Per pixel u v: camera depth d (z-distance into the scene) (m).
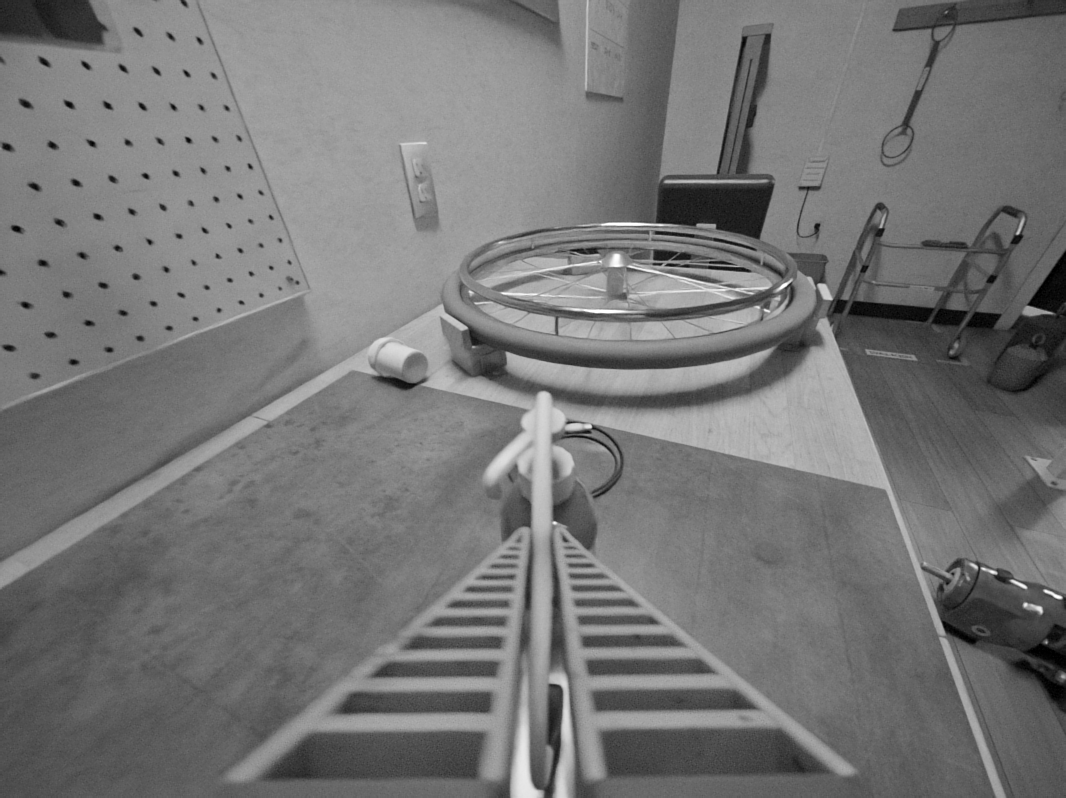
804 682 0.234
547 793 0.200
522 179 1.031
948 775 0.198
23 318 0.313
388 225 0.657
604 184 1.667
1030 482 1.448
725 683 0.066
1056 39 1.820
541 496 0.158
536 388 0.524
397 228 0.676
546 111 1.074
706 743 0.057
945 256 2.389
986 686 0.939
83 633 0.276
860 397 1.934
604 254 1.884
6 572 0.324
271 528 0.346
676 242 0.852
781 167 2.471
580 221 1.492
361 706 0.065
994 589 0.935
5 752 0.222
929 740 0.210
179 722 0.231
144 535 0.345
